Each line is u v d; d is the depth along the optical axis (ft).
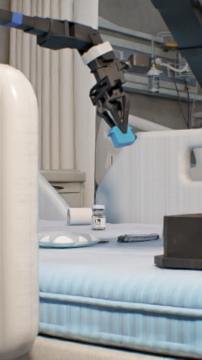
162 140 5.956
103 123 10.503
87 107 9.754
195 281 2.392
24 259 2.527
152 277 2.511
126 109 4.894
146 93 13.165
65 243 3.413
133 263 2.821
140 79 12.831
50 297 2.712
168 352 2.407
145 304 2.459
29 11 10.346
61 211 6.661
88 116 9.749
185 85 13.953
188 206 5.796
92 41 4.927
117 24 12.686
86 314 2.625
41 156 10.133
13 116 2.517
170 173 5.907
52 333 2.740
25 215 2.532
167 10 2.508
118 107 5.064
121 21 12.775
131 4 13.008
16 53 10.451
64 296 2.678
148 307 2.437
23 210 2.526
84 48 5.014
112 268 2.690
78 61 9.809
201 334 2.313
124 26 12.841
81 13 9.787
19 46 10.420
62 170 9.718
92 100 5.176
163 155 5.950
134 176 6.136
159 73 12.643
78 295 2.654
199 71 2.725
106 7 12.453
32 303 2.552
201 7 2.520
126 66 5.032
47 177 8.836
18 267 2.515
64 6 9.920
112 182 6.283
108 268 2.697
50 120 10.048
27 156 2.540
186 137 5.809
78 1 9.809
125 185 6.195
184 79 13.821
